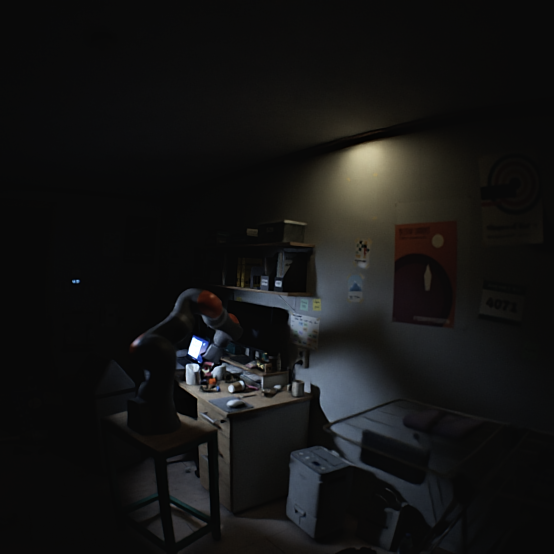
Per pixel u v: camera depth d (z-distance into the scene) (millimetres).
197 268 3623
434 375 1695
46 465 2097
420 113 1653
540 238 1295
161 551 1516
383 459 1283
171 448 1444
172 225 4174
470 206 1576
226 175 3180
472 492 910
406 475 1196
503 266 1449
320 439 2272
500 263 1461
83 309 3835
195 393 2202
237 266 2750
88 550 1369
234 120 1929
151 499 1834
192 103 1690
